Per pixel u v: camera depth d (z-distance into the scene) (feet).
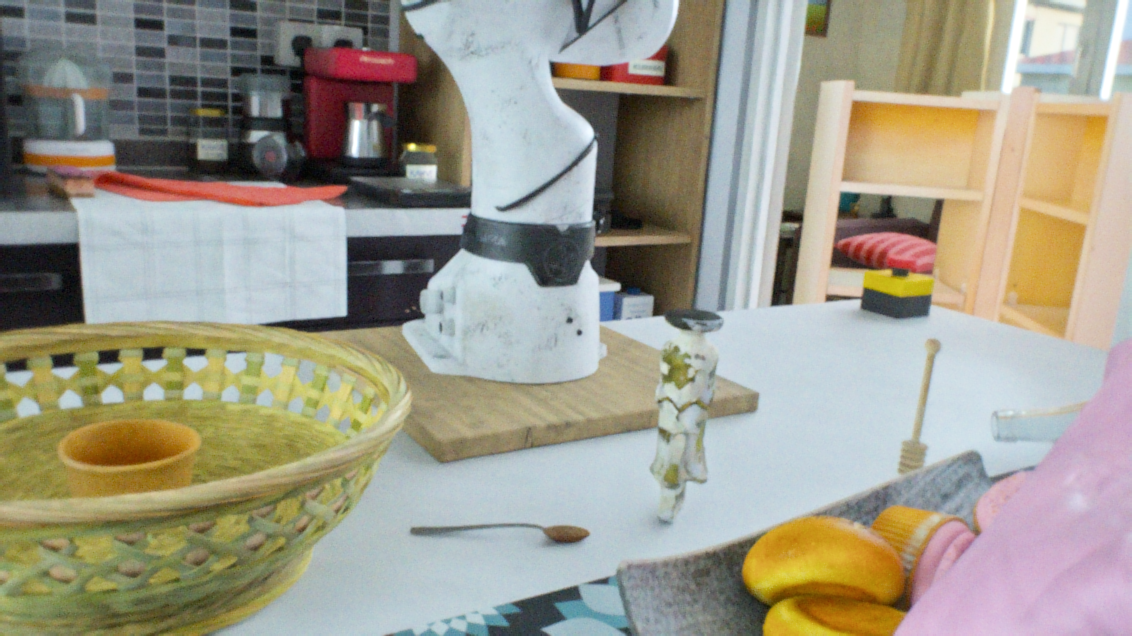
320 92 5.937
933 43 14.942
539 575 1.775
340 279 4.638
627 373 2.896
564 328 2.758
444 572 1.762
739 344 3.577
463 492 2.113
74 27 5.537
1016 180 6.464
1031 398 3.138
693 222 6.943
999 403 3.058
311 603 1.628
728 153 6.752
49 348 1.973
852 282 6.976
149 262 4.162
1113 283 5.464
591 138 2.714
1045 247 6.488
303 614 1.593
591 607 1.671
